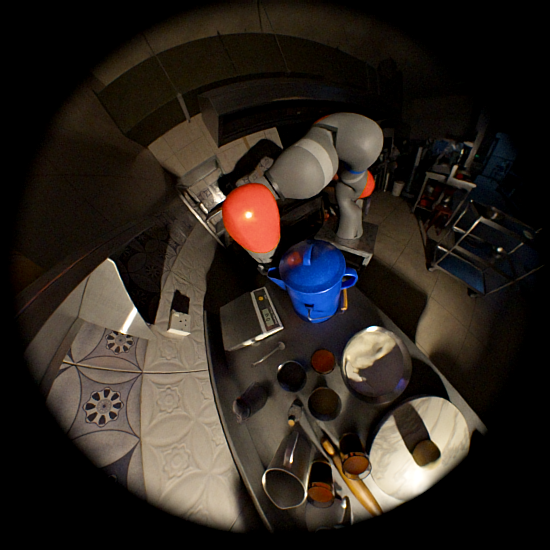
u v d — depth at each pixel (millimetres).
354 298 350
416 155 799
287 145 1192
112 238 68
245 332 360
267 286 541
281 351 332
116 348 90
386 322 250
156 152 582
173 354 219
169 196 688
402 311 707
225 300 770
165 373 158
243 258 1593
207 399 191
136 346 137
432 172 594
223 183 1221
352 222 603
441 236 779
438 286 582
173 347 235
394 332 219
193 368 242
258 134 966
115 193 195
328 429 123
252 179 1359
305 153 147
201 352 318
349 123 126
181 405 125
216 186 1202
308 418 161
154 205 461
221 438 109
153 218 424
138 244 285
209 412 160
